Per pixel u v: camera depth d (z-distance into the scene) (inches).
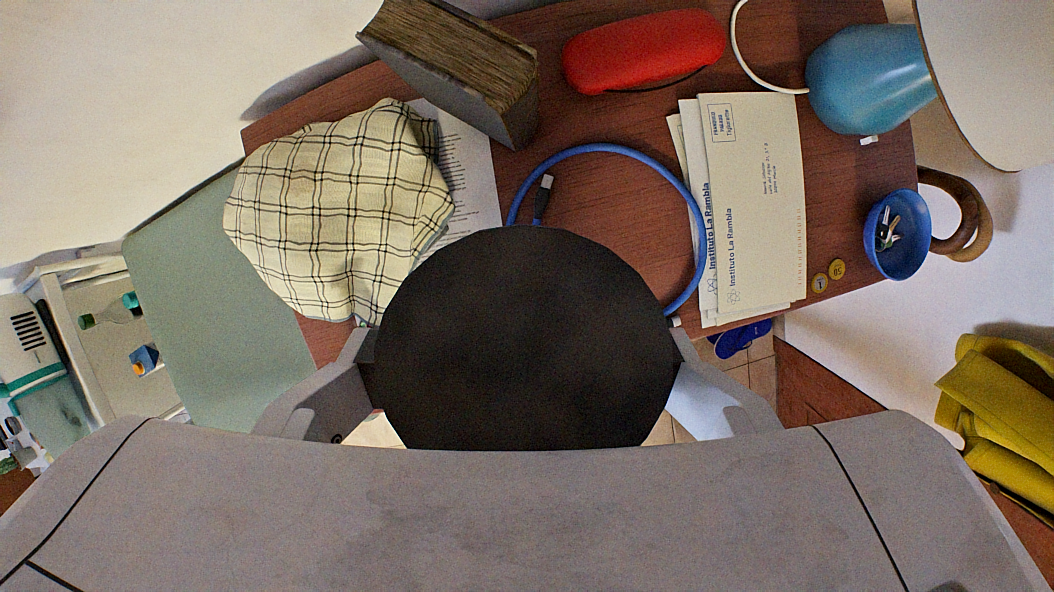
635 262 14.28
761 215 13.33
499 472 2.21
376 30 6.55
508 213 13.69
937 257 19.83
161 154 11.96
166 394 28.13
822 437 2.40
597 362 3.17
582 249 2.91
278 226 11.54
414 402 3.15
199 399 20.53
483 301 2.96
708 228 13.62
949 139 16.17
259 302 19.30
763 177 12.95
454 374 3.10
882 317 27.24
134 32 5.49
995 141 5.28
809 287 14.44
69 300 19.49
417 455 2.29
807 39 11.71
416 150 11.68
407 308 2.93
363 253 13.00
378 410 16.09
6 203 7.34
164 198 16.55
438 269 2.87
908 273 12.68
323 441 2.89
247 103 12.08
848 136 12.70
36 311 12.68
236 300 19.41
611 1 11.69
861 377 31.54
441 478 2.13
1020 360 12.68
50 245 12.51
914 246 12.87
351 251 12.71
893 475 2.03
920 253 12.57
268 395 20.22
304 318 14.99
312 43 10.29
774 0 11.34
